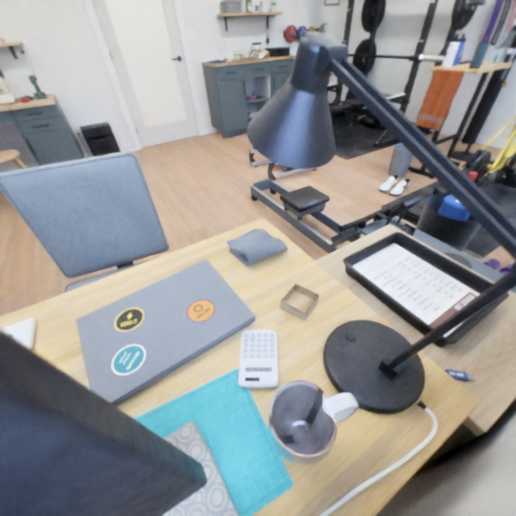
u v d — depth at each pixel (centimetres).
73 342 51.6
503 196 225.9
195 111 374.8
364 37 397.1
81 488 9.9
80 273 105.0
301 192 193.4
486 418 46.3
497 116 302.2
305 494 33.2
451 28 283.7
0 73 240.1
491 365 53.3
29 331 52.1
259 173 284.4
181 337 49.0
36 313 57.6
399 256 78.0
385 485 33.5
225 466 35.7
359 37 403.6
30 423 6.1
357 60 374.4
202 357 48.2
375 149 322.3
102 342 48.8
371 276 72.4
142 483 13.5
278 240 67.5
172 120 368.5
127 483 12.3
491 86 284.7
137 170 92.8
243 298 58.4
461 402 40.4
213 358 47.9
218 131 409.1
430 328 55.4
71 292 62.0
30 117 254.5
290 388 34.8
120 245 104.0
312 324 52.5
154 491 15.9
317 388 33.5
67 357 49.2
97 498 11.5
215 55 349.9
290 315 54.4
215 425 39.6
